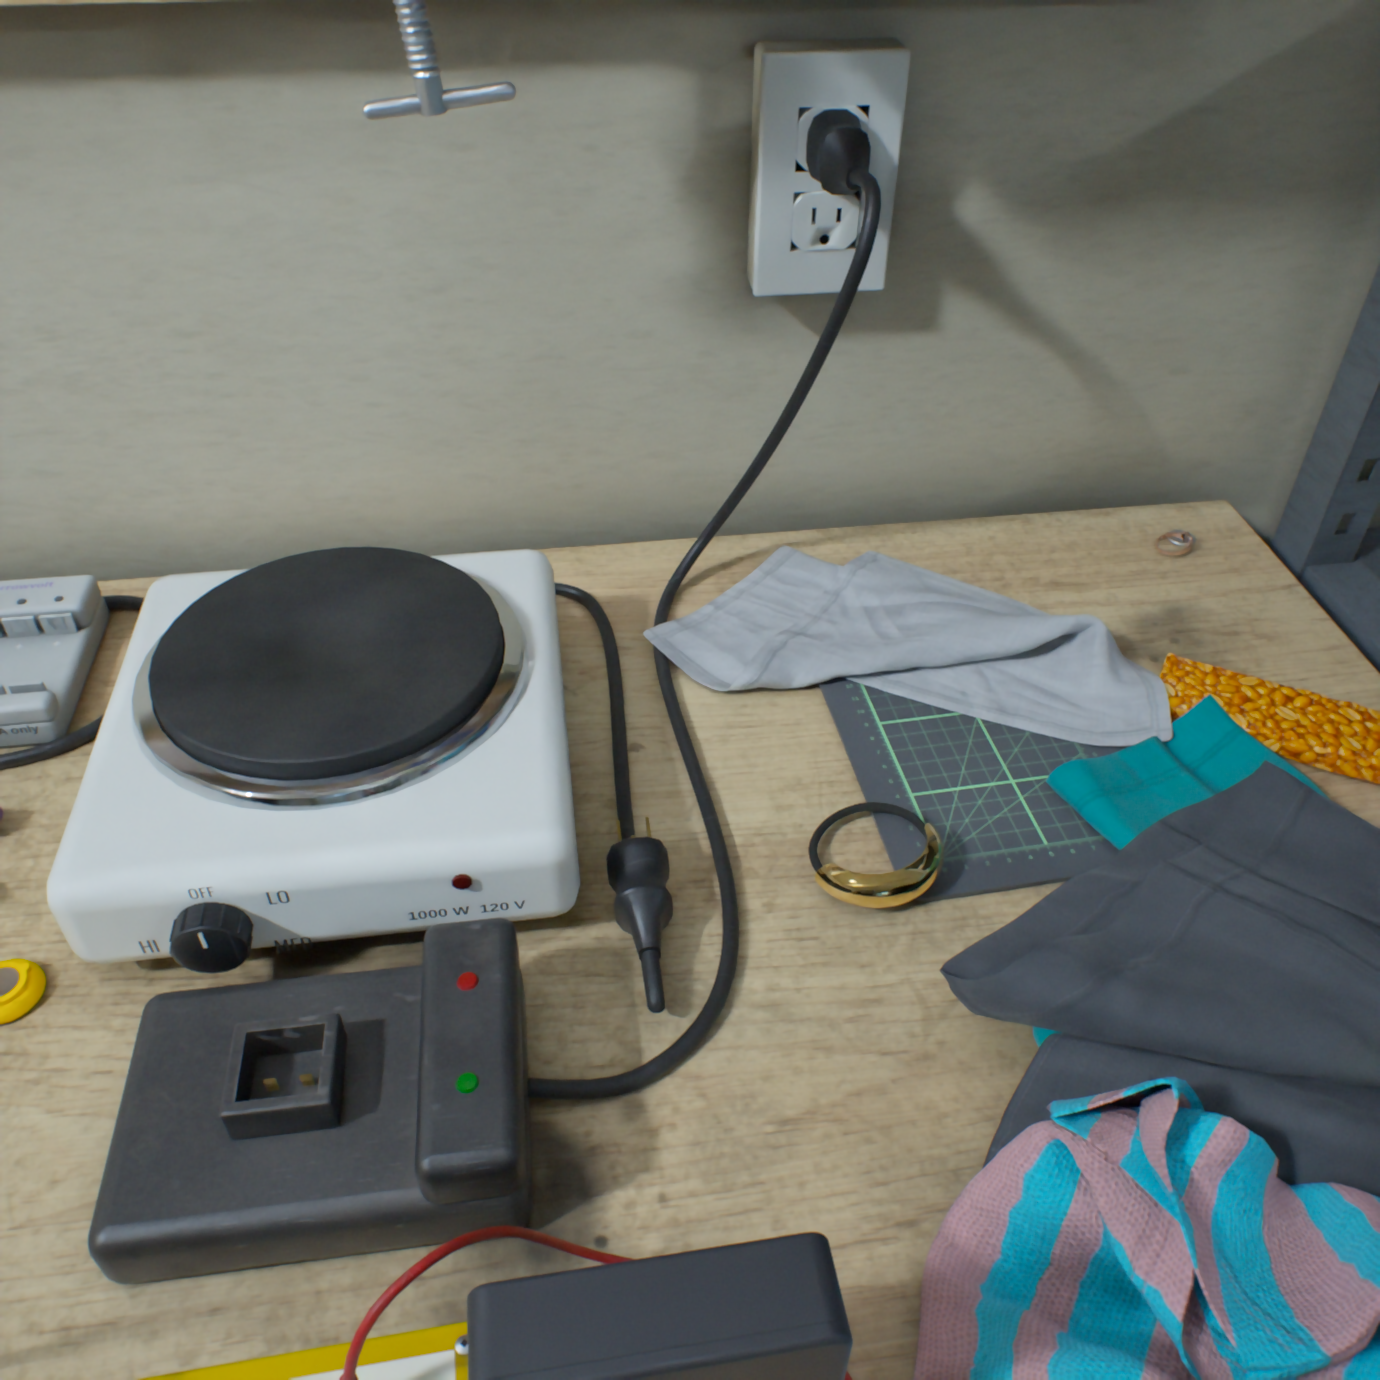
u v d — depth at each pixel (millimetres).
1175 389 723
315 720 486
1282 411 744
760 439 707
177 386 638
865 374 689
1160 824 526
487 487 703
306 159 574
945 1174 424
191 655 517
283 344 631
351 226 597
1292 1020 412
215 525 695
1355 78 617
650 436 696
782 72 553
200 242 592
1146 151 626
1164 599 682
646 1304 268
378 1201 386
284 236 595
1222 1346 360
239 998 442
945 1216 413
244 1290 393
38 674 601
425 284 621
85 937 454
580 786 567
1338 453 716
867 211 514
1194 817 531
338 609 542
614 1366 258
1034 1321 358
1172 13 584
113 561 701
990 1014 441
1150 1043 414
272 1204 384
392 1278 396
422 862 457
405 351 642
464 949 433
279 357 635
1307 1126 395
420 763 482
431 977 424
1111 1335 378
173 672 508
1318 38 601
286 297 615
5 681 597
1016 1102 424
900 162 613
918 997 480
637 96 576
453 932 438
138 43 533
